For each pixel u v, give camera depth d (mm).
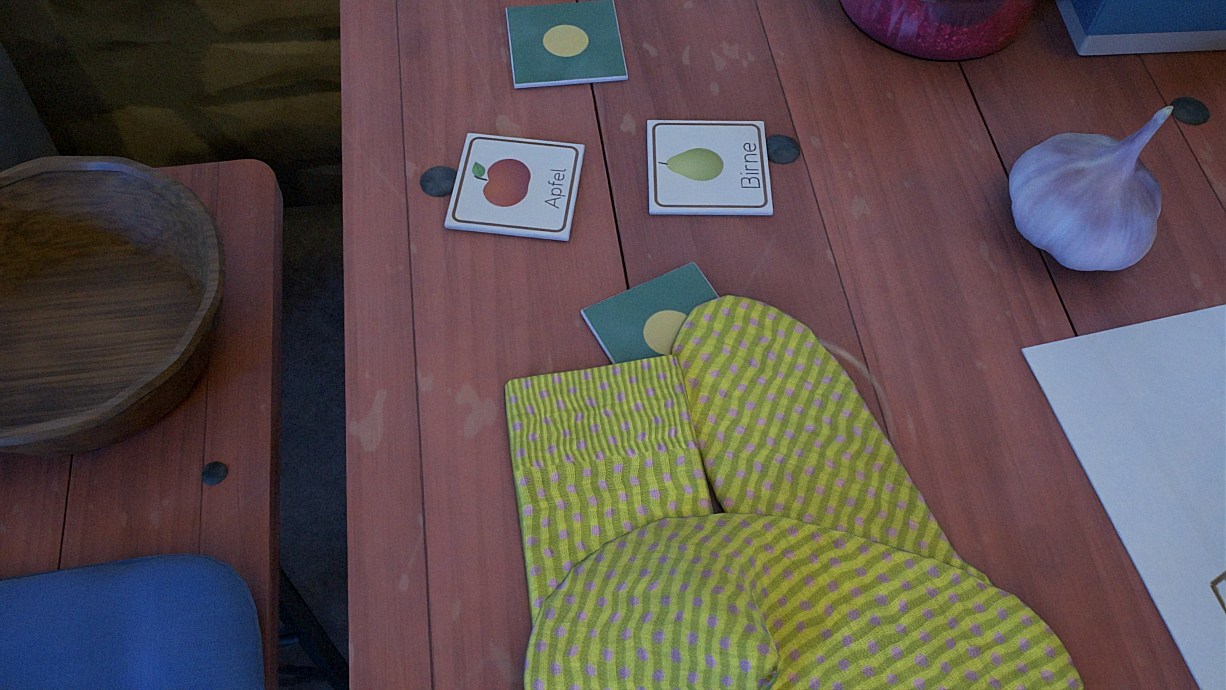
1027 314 423
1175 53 501
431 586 362
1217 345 415
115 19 1139
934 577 357
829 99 481
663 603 334
